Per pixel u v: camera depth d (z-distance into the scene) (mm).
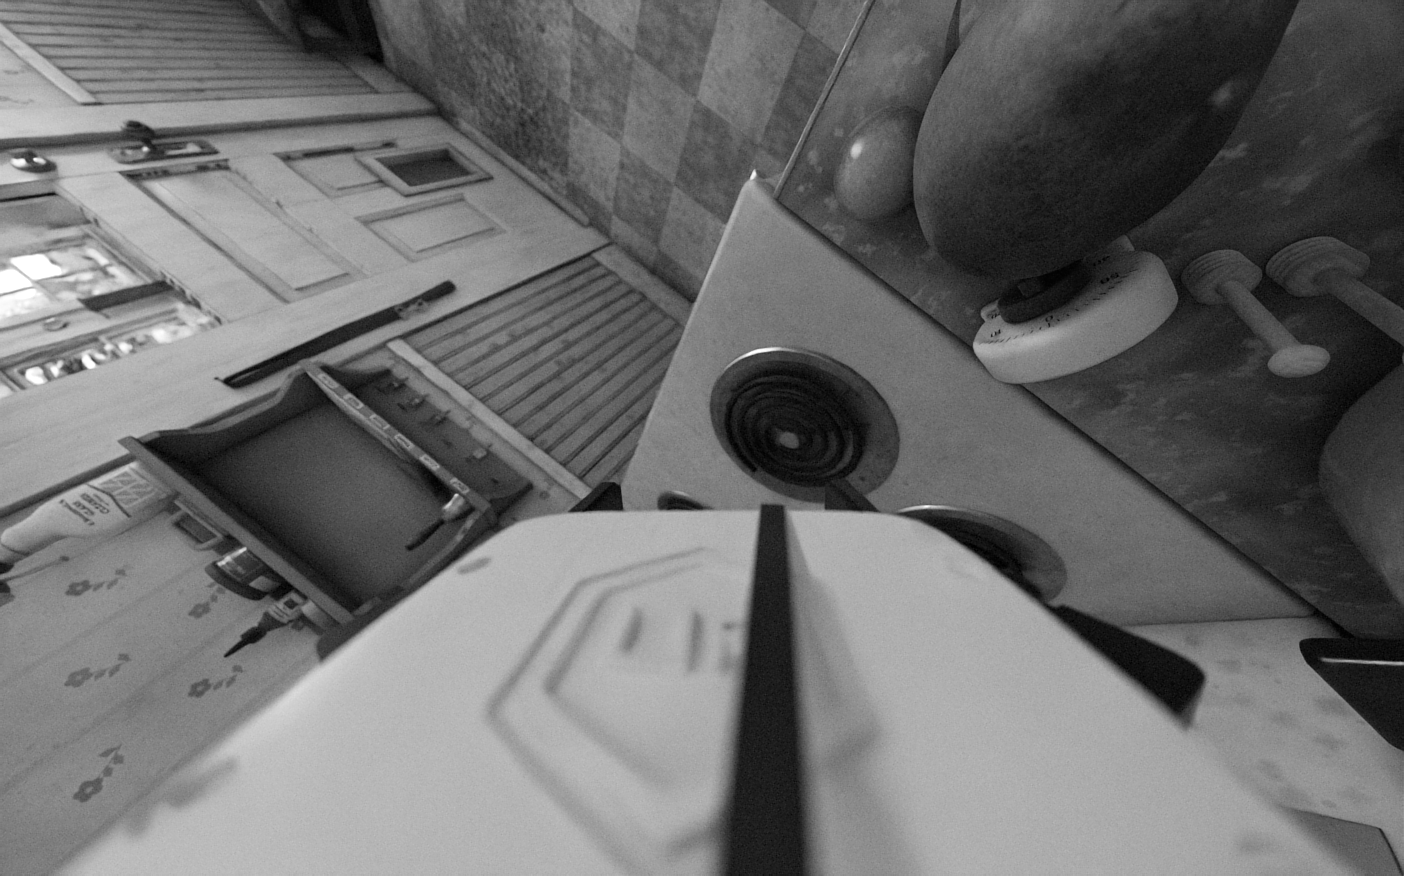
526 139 1381
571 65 1129
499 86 1298
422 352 970
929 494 394
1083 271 185
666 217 1291
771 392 403
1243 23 93
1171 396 238
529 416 992
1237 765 267
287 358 819
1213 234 189
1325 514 236
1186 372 227
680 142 1109
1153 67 102
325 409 820
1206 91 106
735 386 438
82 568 593
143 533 636
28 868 461
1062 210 137
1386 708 163
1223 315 204
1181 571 310
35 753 500
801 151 255
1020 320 204
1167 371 231
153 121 1006
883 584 51
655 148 1158
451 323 1044
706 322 400
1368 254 170
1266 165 169
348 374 819
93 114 954
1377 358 187
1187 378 228
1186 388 231
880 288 291
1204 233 190
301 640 641
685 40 946
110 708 539
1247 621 308
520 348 1085
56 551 592
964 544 401
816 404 383
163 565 626
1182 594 322
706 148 1083
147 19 1189
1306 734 252
